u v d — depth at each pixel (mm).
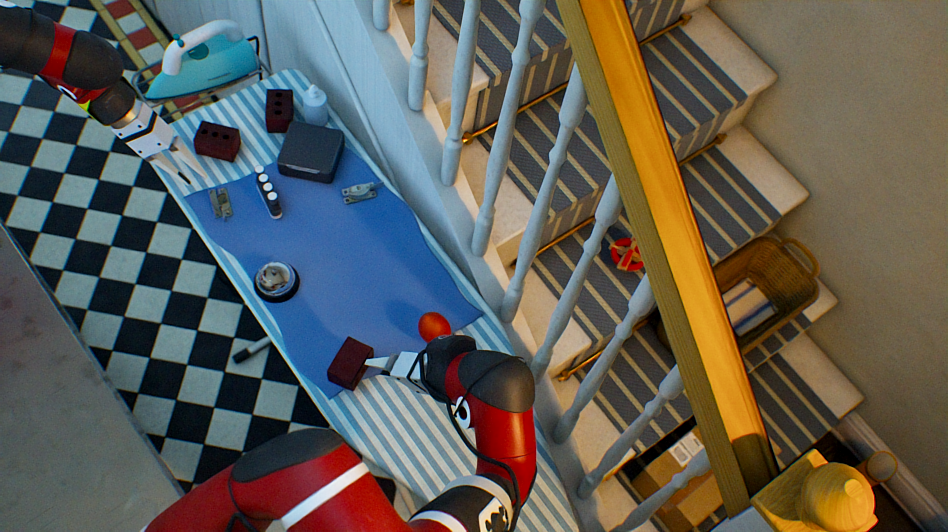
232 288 2694
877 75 1935
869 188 2114
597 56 1099
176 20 2913
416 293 1787
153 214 2787
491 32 1852
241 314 2667
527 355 1918
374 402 1679
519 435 1316
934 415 2321
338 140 1874
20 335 1687
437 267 1816
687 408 2208
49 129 2887
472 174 1953
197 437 2493
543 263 2107
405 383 1512
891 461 2404
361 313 1756
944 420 2300
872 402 2497
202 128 1853
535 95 2033
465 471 1638
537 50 1843
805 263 2433
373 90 1798
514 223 1909
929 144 1915
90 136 2889
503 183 1951
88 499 1567
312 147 1861
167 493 1585
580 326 2047
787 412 2458
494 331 1767
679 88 2107
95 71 1428
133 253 2722
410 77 1630
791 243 2438
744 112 2306
